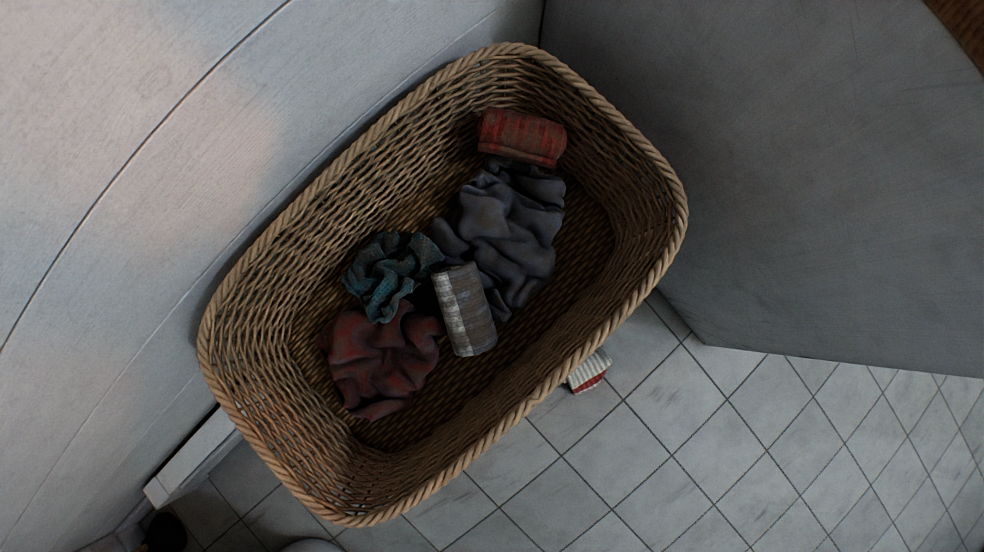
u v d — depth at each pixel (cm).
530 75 46.6
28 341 29.1
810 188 37.1
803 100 30.5
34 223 22.7
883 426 92.8
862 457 92.8
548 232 52.0
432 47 44.6
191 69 25.0
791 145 35.6
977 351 26.8
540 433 100.3
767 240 49.9
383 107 48.1
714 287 73.2
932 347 32.5
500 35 52.3
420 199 60.3
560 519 98.4
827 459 93.8
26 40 14.4
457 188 60.0
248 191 41.7
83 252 28.7
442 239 55.3
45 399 36.3
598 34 48.3
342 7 30.7
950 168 21.3
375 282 53.0
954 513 87.5
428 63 46.8
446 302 48.2
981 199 20.1
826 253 41.0
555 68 42.8
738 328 75.6
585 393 100.2
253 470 104.3
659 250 43.5
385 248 56.6
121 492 78.8
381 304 51.9
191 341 56.5
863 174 29.7
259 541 102.9
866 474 92.3
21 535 50.7
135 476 78.9
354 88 41.2
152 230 34.2
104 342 39.4
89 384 42.1
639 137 41.3
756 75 33.2
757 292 60.9
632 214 51.6
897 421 92.5
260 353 53.2
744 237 54.3
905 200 26.9
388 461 55.8
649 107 51.8
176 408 70.3
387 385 53.8
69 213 24.9
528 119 47.4
